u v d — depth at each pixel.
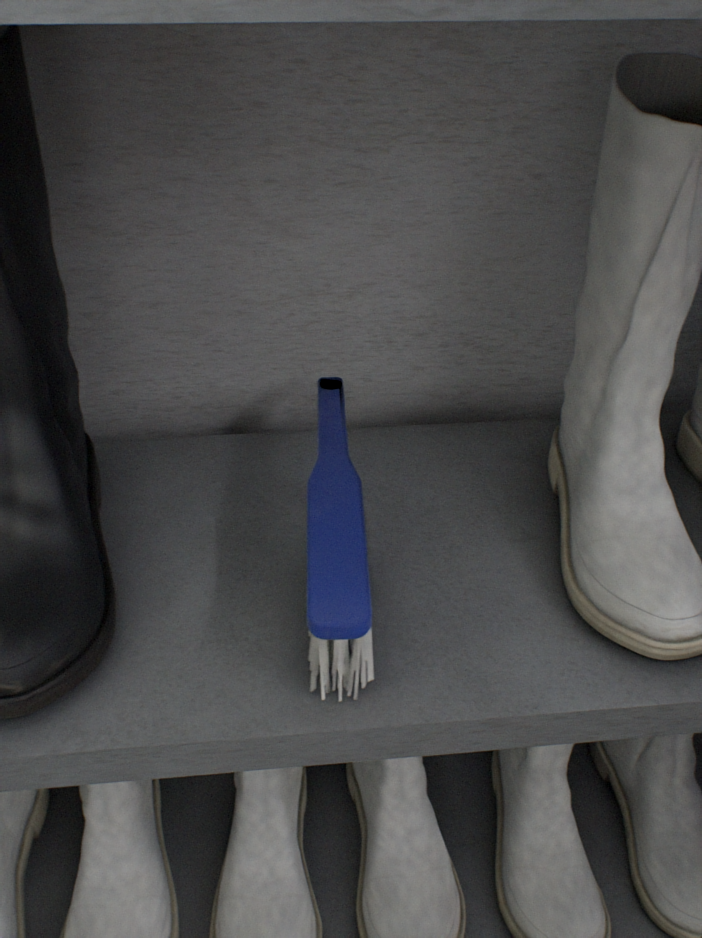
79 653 0.598
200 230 0.764
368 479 0.795
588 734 0.612
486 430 0.859
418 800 0.939
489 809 1.039
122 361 0.831
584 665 0.627
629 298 0.632
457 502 0.770
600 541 0.661
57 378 0.649
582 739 0.615
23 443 0.630
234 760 0.588
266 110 0.711
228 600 0.673
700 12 0.341
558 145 0.753
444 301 0.829
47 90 0.685
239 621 0.656
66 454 0.655
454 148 0.745
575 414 0.723
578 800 1.049
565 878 0.917
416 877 0.913
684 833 0.953
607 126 0.619
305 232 0.775
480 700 0.601
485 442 0.843
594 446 0.686
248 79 0.696
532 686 0.611
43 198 0.609
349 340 0.843
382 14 0.330
